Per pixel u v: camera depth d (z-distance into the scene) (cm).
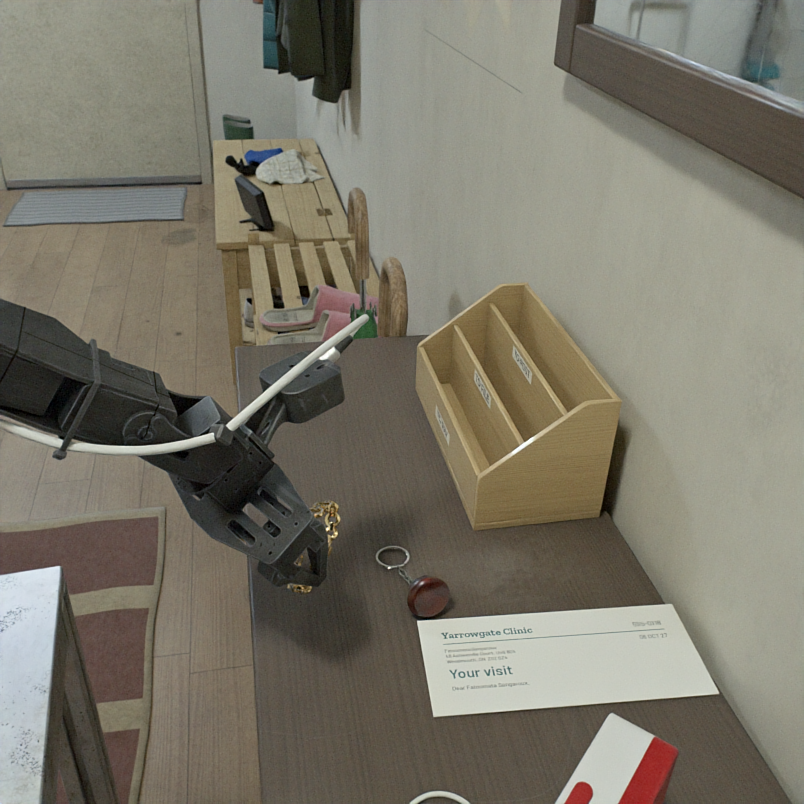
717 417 62.9
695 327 65.0
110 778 88.9
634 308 74.8
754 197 56.4
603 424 74.0
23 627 68.6
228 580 183.5
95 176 408.1
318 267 206.4
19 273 320.0
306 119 362.4
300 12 209.1
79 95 388.1
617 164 75.8
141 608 174.7
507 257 108.6
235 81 399.2
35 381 45.7
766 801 55.3
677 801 55.1
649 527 75.2
